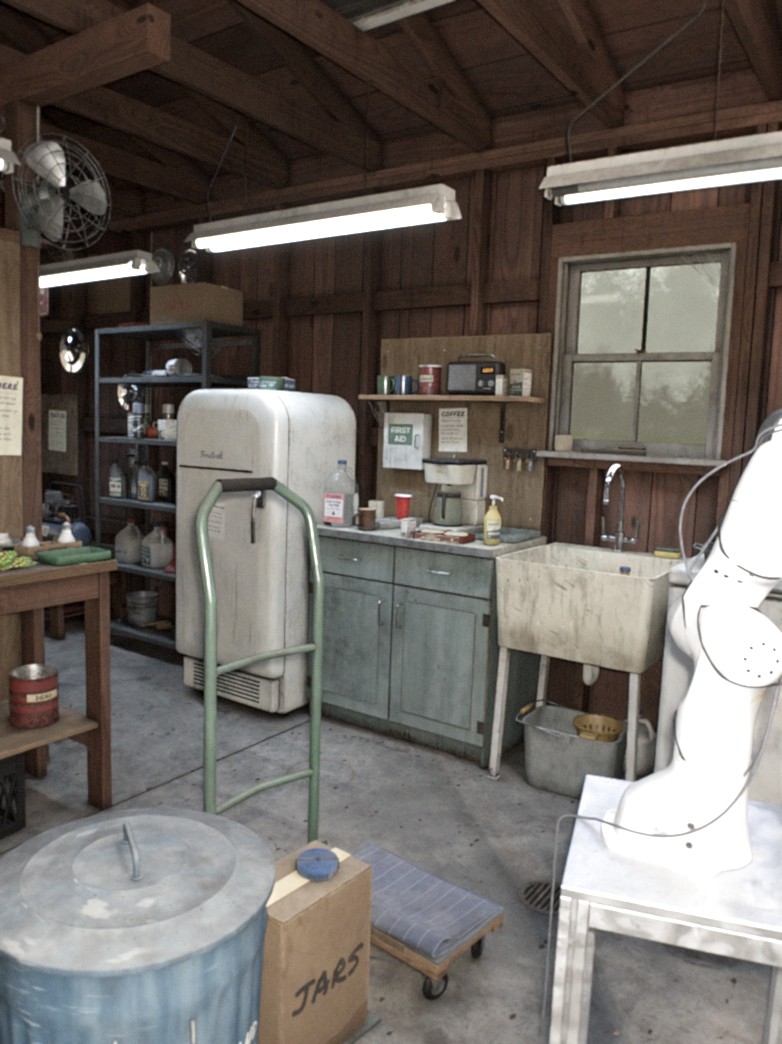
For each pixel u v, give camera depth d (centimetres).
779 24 273.2
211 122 406.2
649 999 188.8
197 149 372.0
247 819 270.7
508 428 354.6
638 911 105.9
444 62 319.3
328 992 165.3
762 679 105.6
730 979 196.5
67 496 565.5
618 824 121.6
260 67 357.2
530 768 303.2
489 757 321.8
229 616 363.4
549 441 345.3
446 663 322.2
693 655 115.0
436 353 372.7
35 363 289.7
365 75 279.4
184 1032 114.1
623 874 112.4
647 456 316.4
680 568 251.3
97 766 271.8
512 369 338.6
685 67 302.2
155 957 109.5
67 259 545.8
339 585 351.2
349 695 352.2
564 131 337.8
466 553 310.9
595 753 287.8
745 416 300.5
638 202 324.6
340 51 266.0
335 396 387.1
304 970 158.3
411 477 385.8
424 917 193.5
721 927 102.5
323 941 162.3
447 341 368.9
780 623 235.1
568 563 331.4
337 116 360.4
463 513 348.7
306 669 371.7
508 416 354.2
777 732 237.7
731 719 112.4
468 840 262.0
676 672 253.8
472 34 310.9
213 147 379.8
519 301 354.8
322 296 415.6
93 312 531.9
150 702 379.4
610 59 305.9
